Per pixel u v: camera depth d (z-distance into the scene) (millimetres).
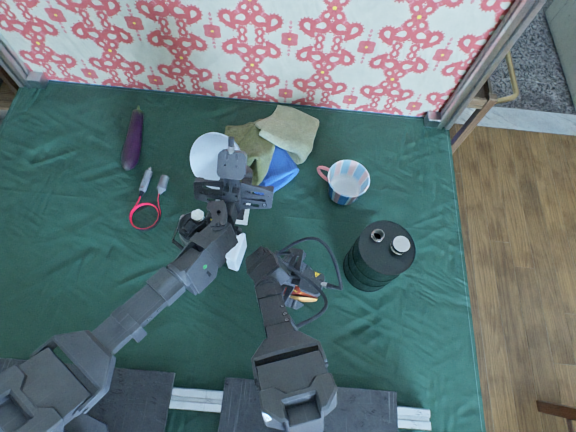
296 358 504
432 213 1050
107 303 902
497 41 867
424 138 1154
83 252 949
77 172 1040
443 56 963
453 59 969
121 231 978
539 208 1892
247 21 913
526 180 1956
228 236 608
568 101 2196
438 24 880
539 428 1484
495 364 1573
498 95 2185
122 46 1017
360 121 1167
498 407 1506
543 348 1611
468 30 888
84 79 1149
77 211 993
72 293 907
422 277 973
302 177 1074
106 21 946
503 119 2113
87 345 492
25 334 864
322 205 1041
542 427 1486
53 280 917
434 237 1021
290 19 899
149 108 1142
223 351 873
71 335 496
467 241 1795
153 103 1151
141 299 540
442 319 931
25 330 867
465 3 827
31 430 417
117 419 765
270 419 460
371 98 1126
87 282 919
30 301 894
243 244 909
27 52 1064
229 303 918
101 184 1029
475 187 1921
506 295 1697
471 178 1942
